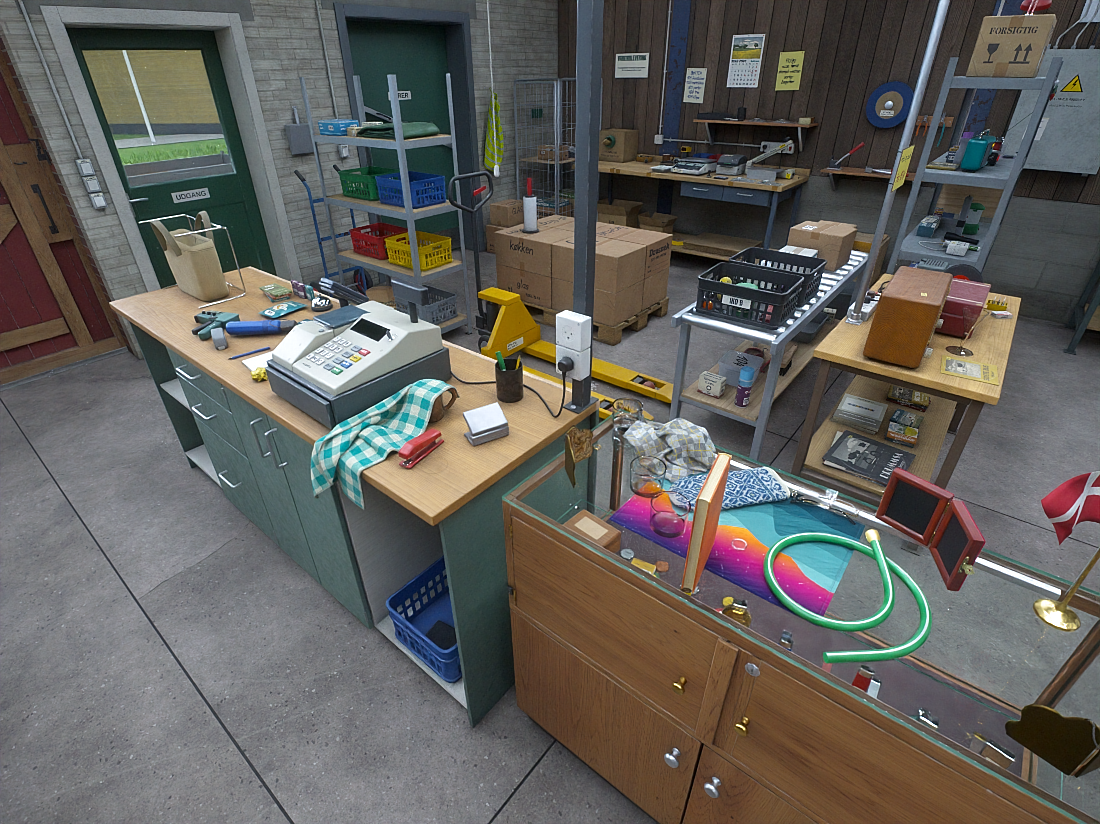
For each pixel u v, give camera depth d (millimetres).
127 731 1709
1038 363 3768
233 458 2157
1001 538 2368
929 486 1070
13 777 1590
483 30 5341
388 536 1826
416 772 1606
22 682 1849
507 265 4453
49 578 2243
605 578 1132
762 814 1120
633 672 1207
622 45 5708
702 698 1090
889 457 2515
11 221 3449
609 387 3553
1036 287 4378
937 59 4201
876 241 2250
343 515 1661
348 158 4717
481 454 1396
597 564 1136
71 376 3788
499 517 1443
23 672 1881
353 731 1709
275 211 4392
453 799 1544
